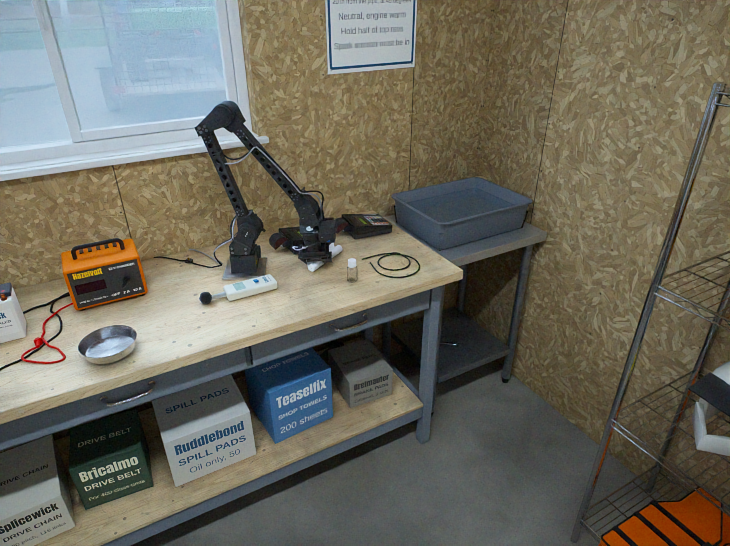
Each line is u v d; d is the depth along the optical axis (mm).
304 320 1579
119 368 1377
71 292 1573
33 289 1740
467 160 2500
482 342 2555
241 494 1871
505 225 2178
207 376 1559
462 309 2829
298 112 1974
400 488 2089
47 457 1732
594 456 2225
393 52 2057
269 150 1982
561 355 2348
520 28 2099
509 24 2144
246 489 1873
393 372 2344
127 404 1464
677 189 1695
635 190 1828
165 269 1857
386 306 1805
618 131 1830
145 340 1485
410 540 1894
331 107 2032
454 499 2043
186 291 1723
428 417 2223
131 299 1680
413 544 1880
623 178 1858
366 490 2082
